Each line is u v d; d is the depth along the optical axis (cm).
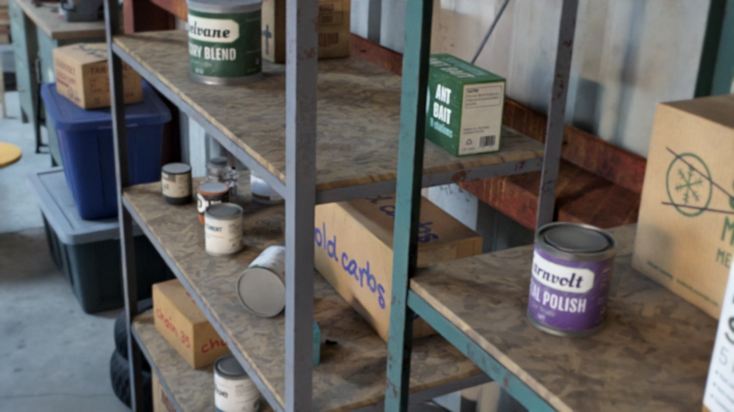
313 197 141.2
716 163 102.3
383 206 193.5
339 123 171.5
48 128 500.7
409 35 102.7
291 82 134.3
